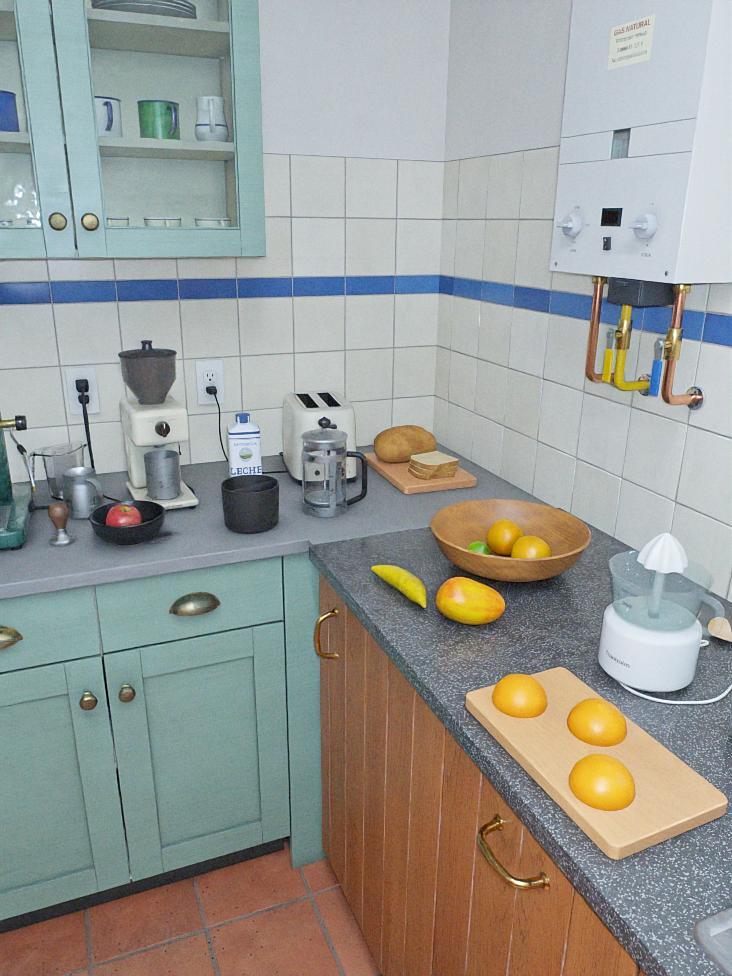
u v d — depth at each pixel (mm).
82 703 1473
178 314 1917
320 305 2054
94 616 1459
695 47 1073
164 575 1488
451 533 1491
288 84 1844
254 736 1704
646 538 1505
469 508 1535
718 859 780
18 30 1339
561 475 1741
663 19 1120
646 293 1240
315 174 1938
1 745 1477
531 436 1834
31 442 1878
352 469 1889
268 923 1724
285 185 1918
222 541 1547
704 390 1324
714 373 1299
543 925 888
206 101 1627
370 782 1415
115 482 1888
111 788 1595
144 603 1490
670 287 1255
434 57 1959
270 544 1537
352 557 1481
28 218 1695
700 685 1079
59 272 1781
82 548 1506
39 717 1489
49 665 1456
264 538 1565
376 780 1382
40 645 1435
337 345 2110
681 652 1029
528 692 975
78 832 1607
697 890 743
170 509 1716
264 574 1574
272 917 1739
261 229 1610
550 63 1598
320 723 1755
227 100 1717
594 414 1607
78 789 1574
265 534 1585
